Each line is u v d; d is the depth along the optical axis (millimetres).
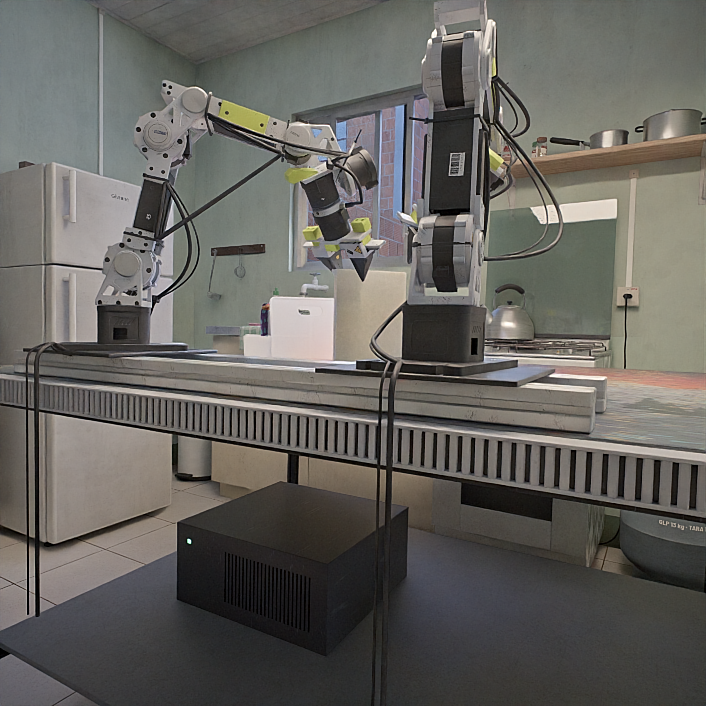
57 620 1136
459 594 1287
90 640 1067
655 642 1105
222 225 3218
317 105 2839
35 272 1971
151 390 755
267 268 3047
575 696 935
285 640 1077
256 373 675
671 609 1239
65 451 1985
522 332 2046
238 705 894
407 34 2561
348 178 949
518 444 475
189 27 2904
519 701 919
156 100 3055
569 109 2199
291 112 2929
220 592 1162
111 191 2101
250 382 689
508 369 649
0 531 2182
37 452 802
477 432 499
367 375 575
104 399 762
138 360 784
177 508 2502
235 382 702
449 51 631
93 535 2163
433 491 1881
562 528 1661
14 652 1028
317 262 2958
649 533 1749
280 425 609
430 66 640
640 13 2058
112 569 1868
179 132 902
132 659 1010
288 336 1324
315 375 630
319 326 1336
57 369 884
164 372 768
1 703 1202
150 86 3016
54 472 1954
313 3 2663
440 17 677
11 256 2054
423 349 620
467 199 647
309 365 817
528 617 1190
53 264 1981
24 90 2436
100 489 2116
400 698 920
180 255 3252
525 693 940
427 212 661
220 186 3217
